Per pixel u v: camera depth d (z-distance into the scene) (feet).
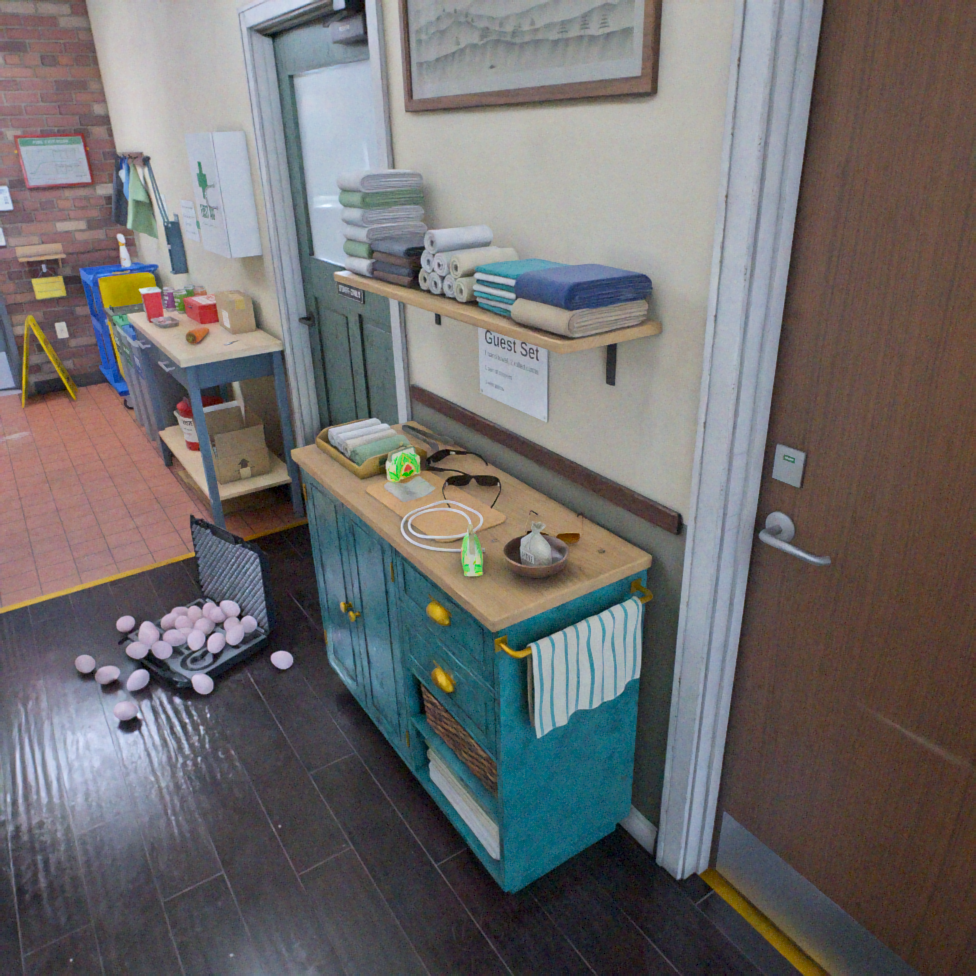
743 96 3.928
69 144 17.628
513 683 5.151
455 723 6.038
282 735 7.901
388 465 6.650
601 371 5.495
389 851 6.580
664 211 4.630
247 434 11.860
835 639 4.679
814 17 3.752
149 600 10.306
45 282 18.250
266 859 6.542
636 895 6.130
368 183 6.394
